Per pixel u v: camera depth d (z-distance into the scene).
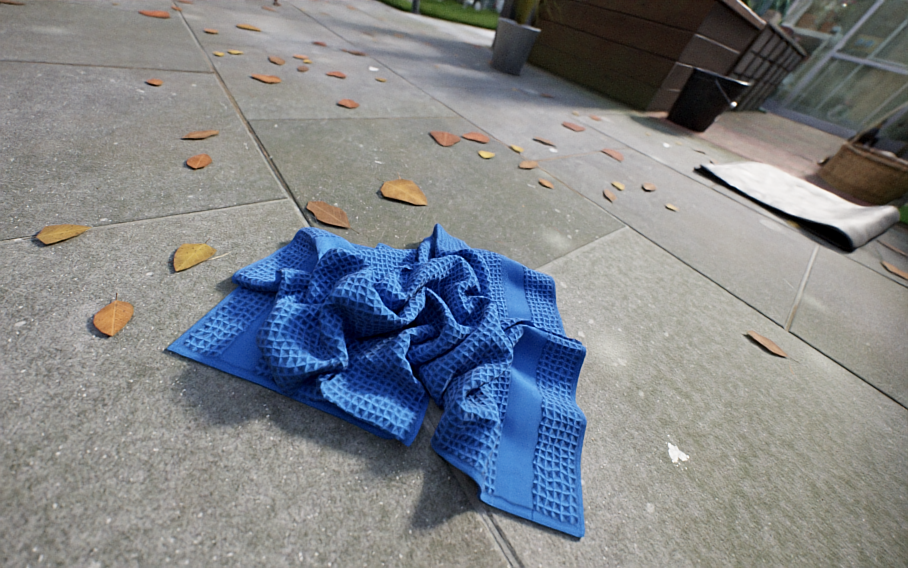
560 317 0.393
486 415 0.247
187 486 0.206
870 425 0.381
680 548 0.242
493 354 0.277
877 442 0.364
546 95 1.443
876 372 0.463
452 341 0.277
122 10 0.951
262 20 1.286
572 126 1.129
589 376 0.342
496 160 0.739
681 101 1.634
